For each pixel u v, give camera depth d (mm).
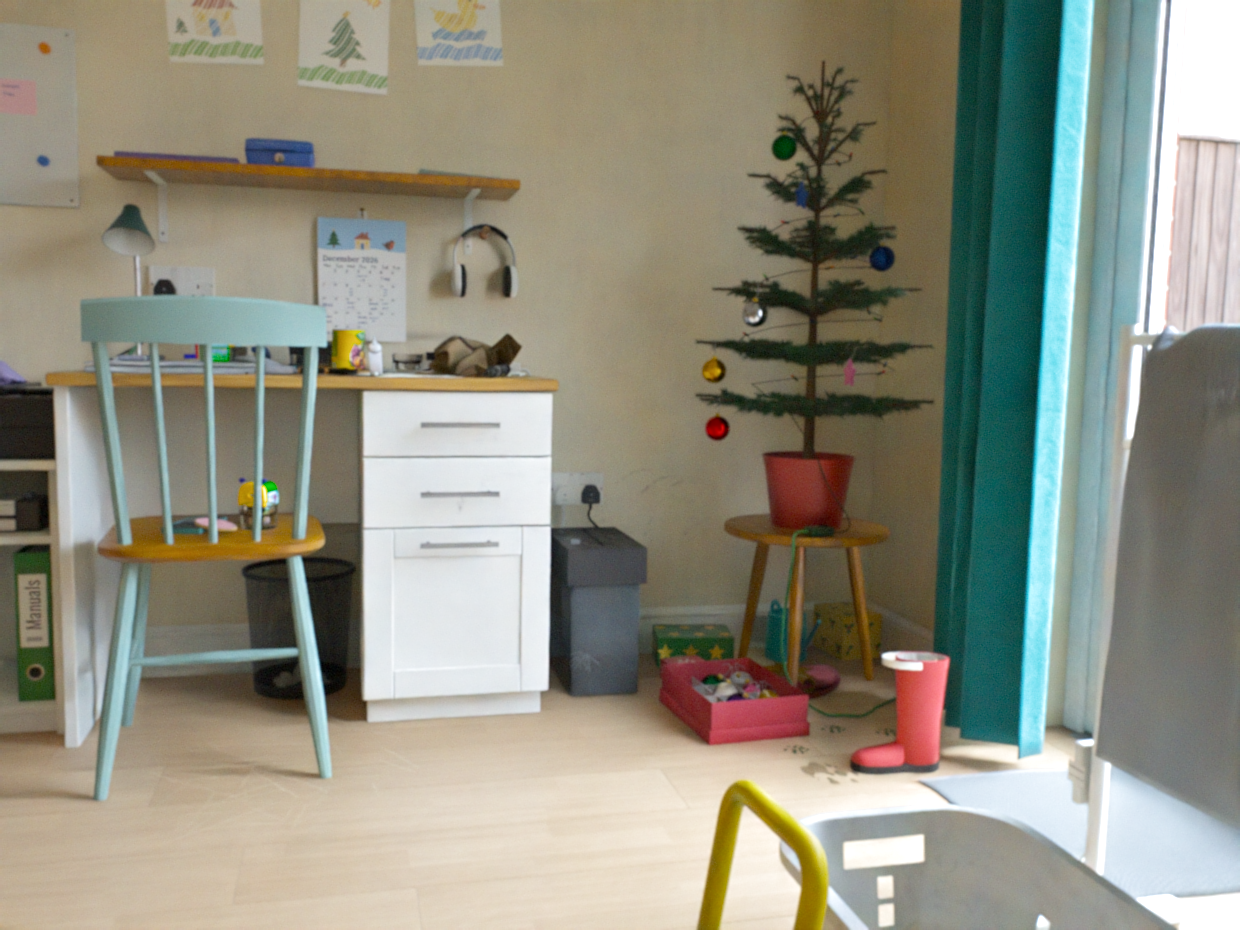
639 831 1846
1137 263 2202
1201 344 1321
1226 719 1286
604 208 2819
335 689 2554
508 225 2765
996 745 2293
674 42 2818
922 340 2811
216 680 2632
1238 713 1247
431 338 2748
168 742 2215
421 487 2281
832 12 2912
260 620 2720
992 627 2196
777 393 2870
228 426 2580
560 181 2785
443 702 2391
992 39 2161
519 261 2781
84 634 2228
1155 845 1827
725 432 2506
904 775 2118
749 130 2891
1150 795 2035
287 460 2620
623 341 2868
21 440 2188
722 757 2193
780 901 1618
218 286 2616
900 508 2927
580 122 2782
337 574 2502
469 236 2740
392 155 2680
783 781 2076
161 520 2218
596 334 2849
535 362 2818
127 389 2519
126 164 2345
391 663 2304
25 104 2466
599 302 2842
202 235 2595
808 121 2927
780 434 3001
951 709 2303
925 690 2106
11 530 2244
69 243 2528
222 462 2585
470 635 2344
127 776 2037
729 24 2848
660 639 2806
